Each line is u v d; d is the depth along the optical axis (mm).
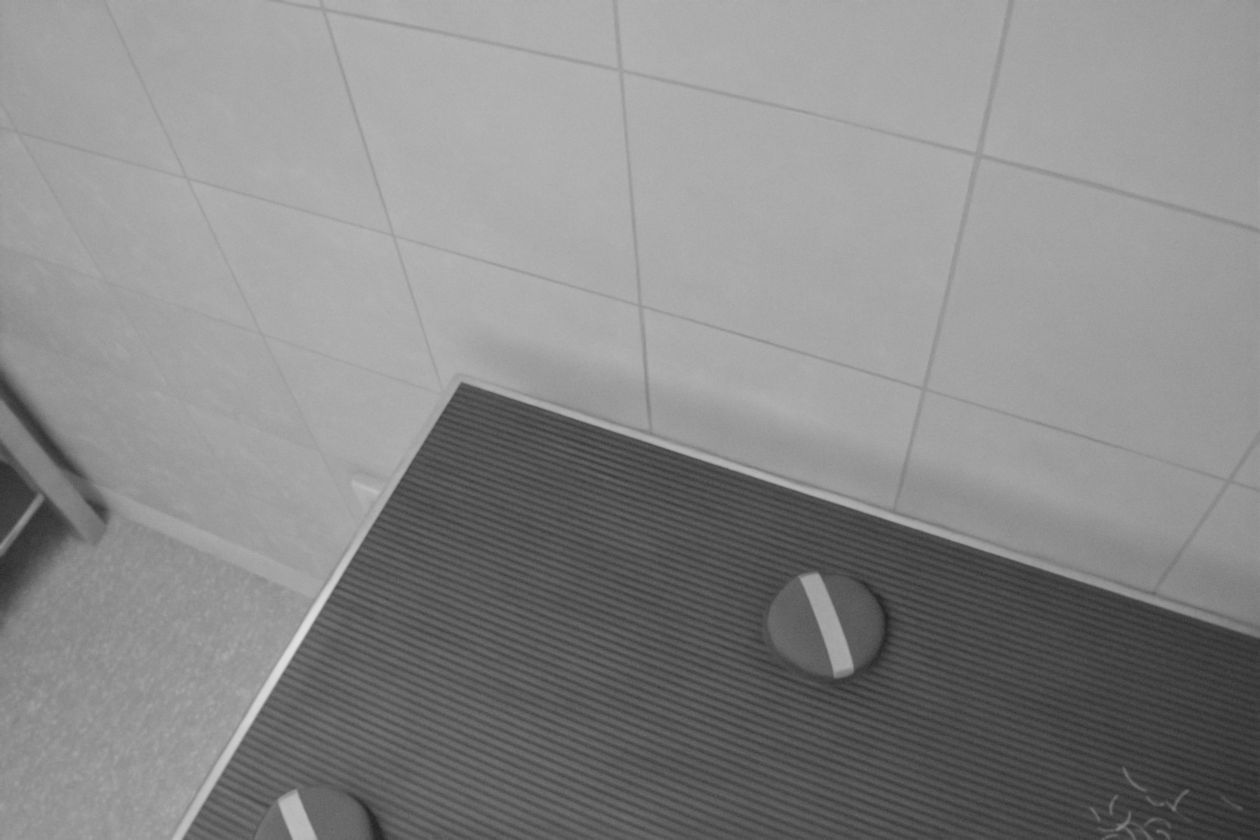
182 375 1227
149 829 1498
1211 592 773
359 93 735
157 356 1216
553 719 732
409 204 809
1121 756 688
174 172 905
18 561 1763
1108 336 630
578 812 695
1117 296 605
